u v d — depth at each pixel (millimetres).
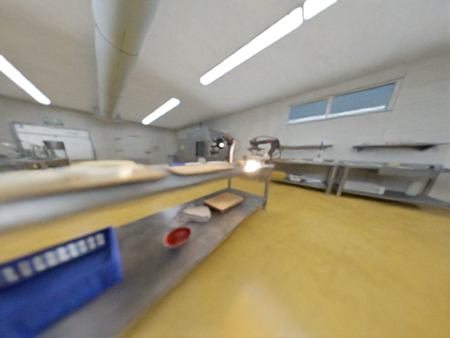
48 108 3327
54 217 181
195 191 1876
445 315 454
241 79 1947
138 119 4459
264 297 497
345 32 1176
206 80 1909
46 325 305
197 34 1231
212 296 496
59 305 345
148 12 836
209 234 676
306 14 992
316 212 1268
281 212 1249
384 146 1767
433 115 1481
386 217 1198
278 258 688
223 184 2358
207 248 575
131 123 4845
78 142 5818
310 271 615
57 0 980
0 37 1318
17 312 264
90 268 456
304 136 2444
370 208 1402
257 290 523
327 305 476
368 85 1791
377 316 446
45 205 194
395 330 411
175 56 1518
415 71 1517
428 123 1511
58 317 320
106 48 1136
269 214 1200
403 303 488
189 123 4864
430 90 1470
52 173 261
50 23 1159
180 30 1195
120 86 1763
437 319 442
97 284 402
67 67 1766
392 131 1705
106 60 1284
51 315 309
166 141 6115
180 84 2131
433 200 1364
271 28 1130
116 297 373
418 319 441
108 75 1525
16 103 2970
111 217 1075
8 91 2544
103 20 906
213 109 3281
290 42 1293
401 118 1639
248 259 677
